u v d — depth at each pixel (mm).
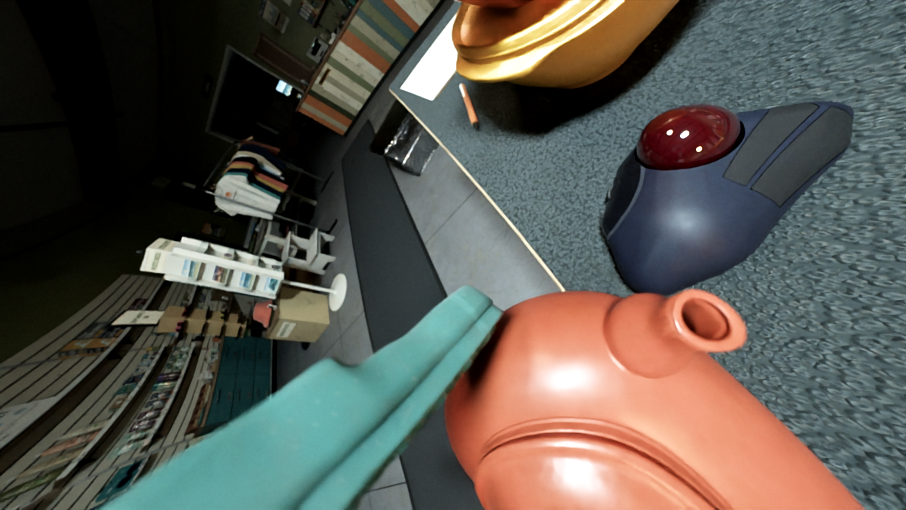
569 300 58
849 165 114
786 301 111
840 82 124
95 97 2762
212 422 2372
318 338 2439
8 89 2463
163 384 2486
